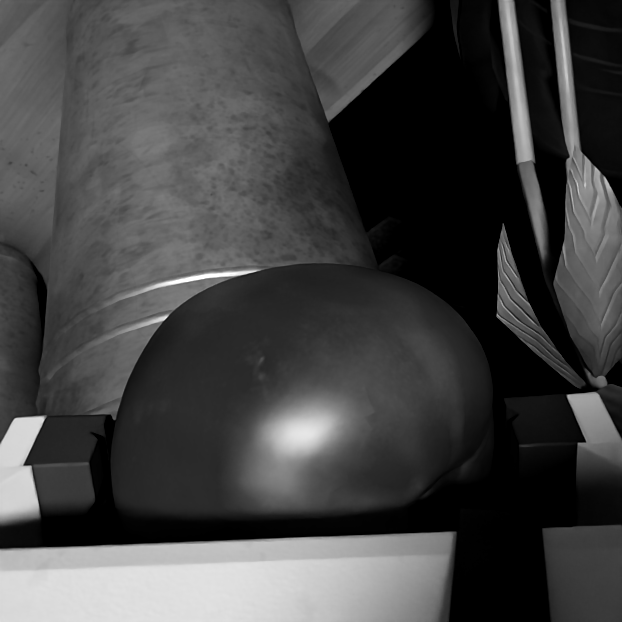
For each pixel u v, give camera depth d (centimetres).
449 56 172.3
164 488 14.5
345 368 14.1
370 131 186.8
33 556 11.7
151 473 14.7
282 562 11.3
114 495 15.8
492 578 10.3
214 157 42.1
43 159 63.0
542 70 32.9
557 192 214.1
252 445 13.9
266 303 14.9
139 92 44.6
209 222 40.2
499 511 11.9
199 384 14.4
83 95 46.7
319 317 14.6
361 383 14.1
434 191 207.1
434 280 238.6
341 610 10.5
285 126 44.6
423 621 10.3
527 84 31.9
